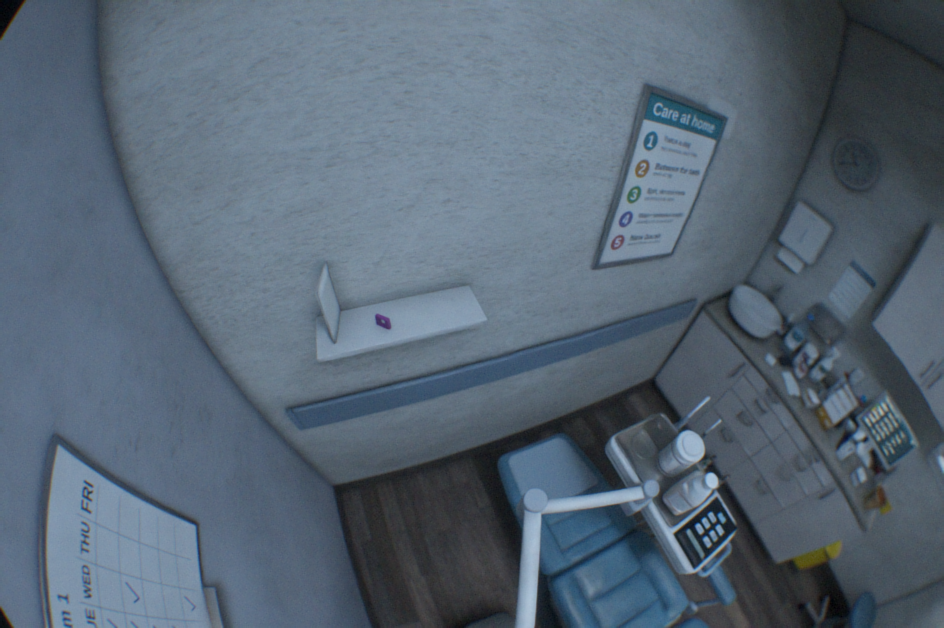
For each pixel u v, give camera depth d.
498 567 1.431
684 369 2.014
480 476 1.812
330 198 0.596
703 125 0.794
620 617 0.821
